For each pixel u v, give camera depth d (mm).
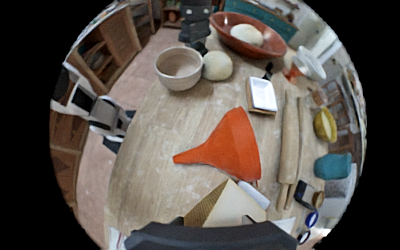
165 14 1352
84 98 304
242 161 158
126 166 246
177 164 271
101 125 412
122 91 1143
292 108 314
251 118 338
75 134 718
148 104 298
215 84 350
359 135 689
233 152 165
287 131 303
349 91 955
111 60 986
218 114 323
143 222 212
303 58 400
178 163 254
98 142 943
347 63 769
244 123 166
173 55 282
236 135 163
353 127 875
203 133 302
